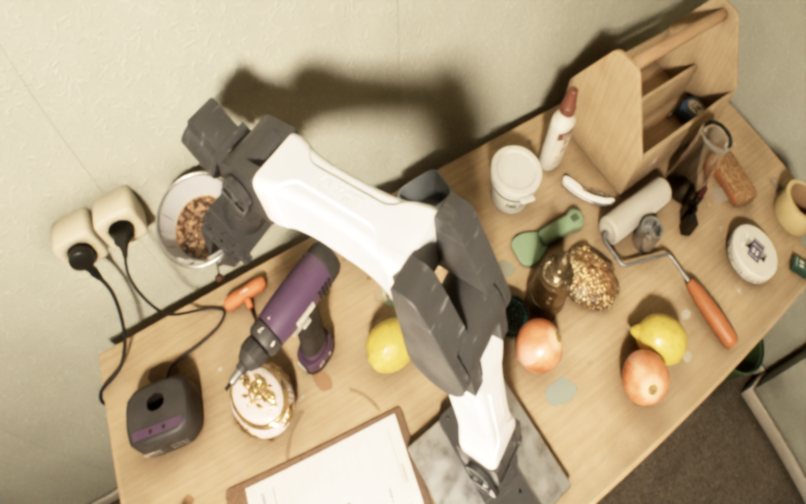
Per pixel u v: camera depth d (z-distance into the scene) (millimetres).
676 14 1163
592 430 717
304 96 710
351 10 648
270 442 711
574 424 722
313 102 728
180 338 790
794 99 1100
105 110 543
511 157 883
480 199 927
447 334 335
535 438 693
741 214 911
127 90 544
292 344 786
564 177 935
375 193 371
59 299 700
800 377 1241
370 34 696
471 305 368
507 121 1081
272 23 596
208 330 797
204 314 811
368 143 867
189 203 673
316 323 678
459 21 776
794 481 1335
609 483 679
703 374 755
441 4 729
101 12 464
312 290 604
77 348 803
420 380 757
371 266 366
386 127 864
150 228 717
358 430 717
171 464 691
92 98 523
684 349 716
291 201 390
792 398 1290
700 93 1026
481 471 552
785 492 1328
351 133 824
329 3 622
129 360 769
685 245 876
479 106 979
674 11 1146
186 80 582
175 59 554
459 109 948
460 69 864
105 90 526
